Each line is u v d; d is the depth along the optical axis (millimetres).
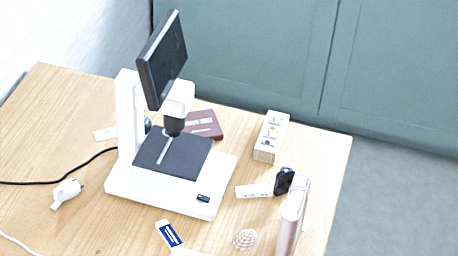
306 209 1417
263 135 1480
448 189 2519
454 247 2323
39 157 1476
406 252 2299
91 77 1677
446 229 2380
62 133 1533
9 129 1531
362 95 2489
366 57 2380
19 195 1395
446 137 2494
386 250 2302
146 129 1432
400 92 2432
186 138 1423
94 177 1445
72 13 1898
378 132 2668
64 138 1522
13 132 1525
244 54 2522
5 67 1605
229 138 1554
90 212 1377
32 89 1633
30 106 1590
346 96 2512
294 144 1552
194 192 1391
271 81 2567
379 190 2498
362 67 2412
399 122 2513
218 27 2478
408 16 2231
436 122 2469
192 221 1378
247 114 1615
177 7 2472
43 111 1581
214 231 1363
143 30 2524
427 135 2514
